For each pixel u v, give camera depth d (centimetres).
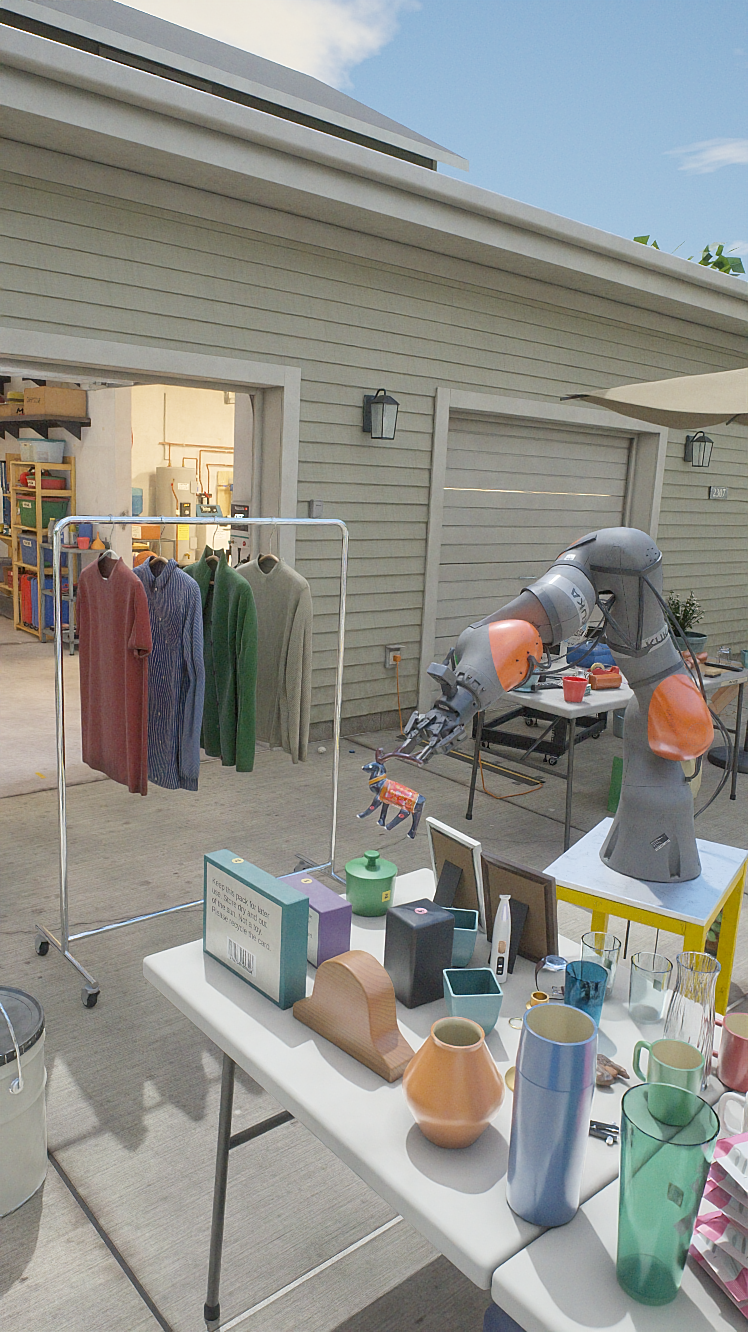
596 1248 113.0
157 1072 257.5
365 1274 195.0
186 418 1236.3
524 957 182.4
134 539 833.0
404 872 397.6
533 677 414.5
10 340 419.0
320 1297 188.9
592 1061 112.6
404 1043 146.6
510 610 194.4
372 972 147.6
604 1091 143.0
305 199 474.8
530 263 588.2
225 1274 193.2
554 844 437.0
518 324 633.0
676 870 216.6
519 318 631.1
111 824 434.1
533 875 172.8
